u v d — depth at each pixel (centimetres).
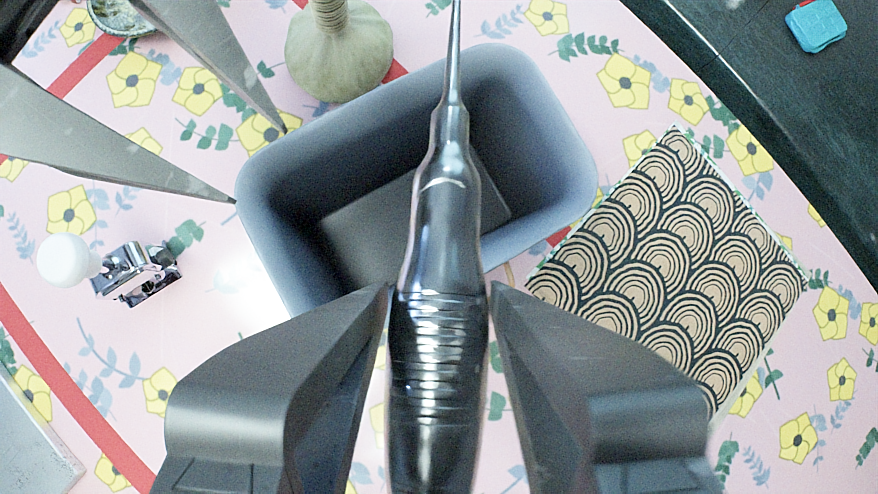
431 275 13.1
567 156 32.5
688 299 45.5
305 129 30.1
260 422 6.9
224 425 6.8
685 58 62.4
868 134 58.8
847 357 47.1
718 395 44.8
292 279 29.8
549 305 11.8
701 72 61.9
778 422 45.4
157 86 43.4
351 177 37.8
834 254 48.3
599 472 6.9
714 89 62.2
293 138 30.0
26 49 42.5
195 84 43.8
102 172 10.7
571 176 32.8
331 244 42.9
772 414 45.5
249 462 6.9
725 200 47.1
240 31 44.8
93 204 41.6
